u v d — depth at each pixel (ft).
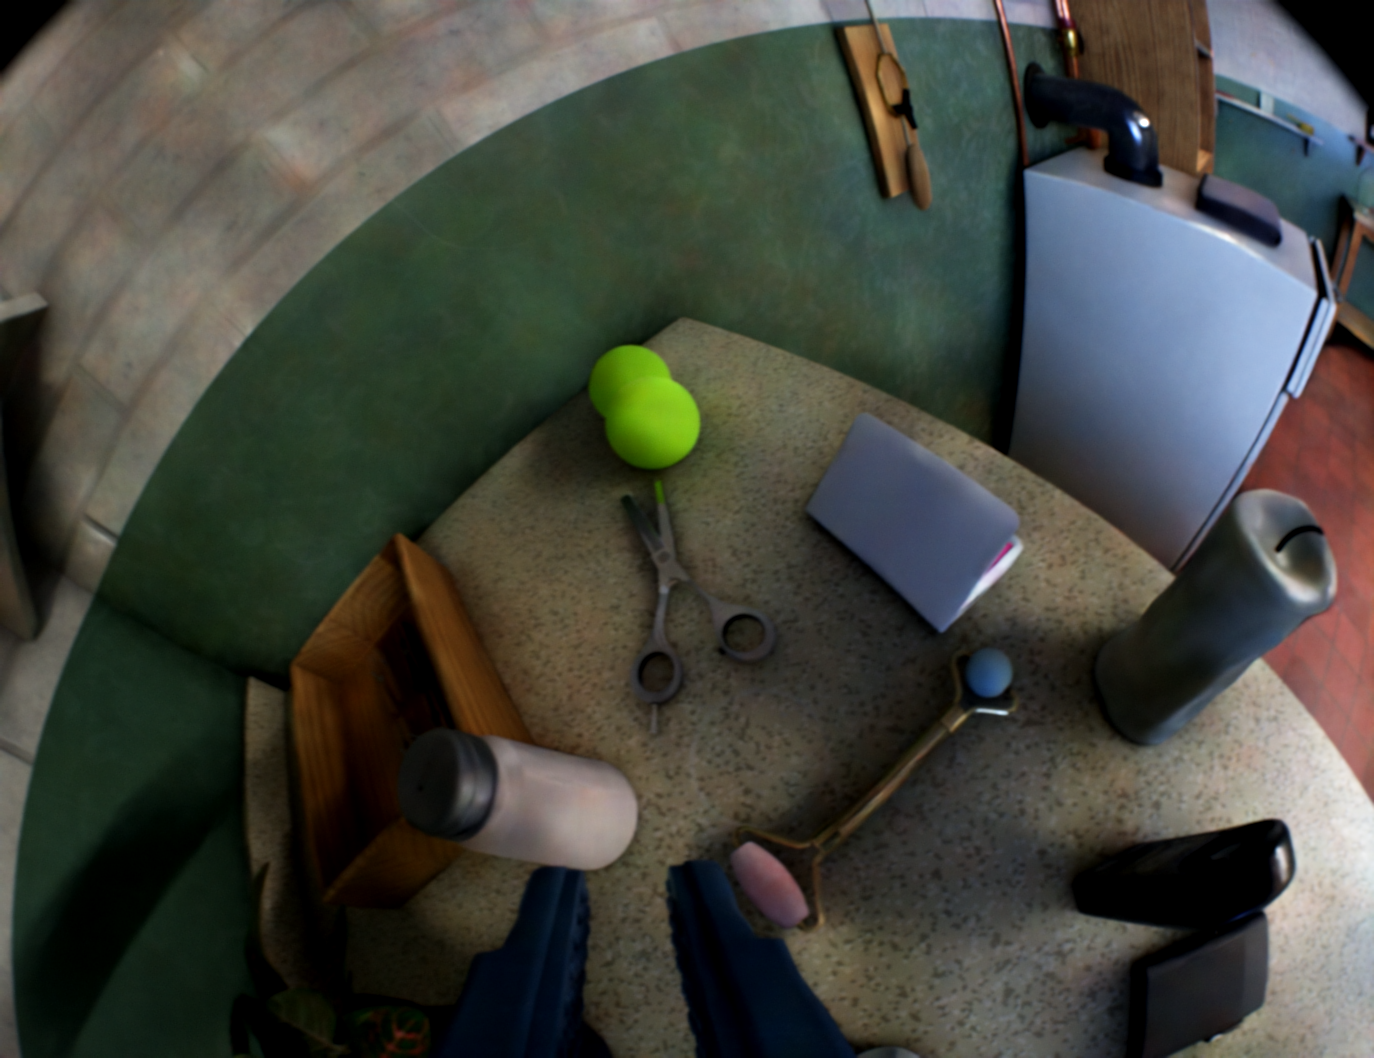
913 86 1.070
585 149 0.927
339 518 1.247
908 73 1.015
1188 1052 0.185
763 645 0.752
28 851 0.269
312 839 0.734
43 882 0.270
